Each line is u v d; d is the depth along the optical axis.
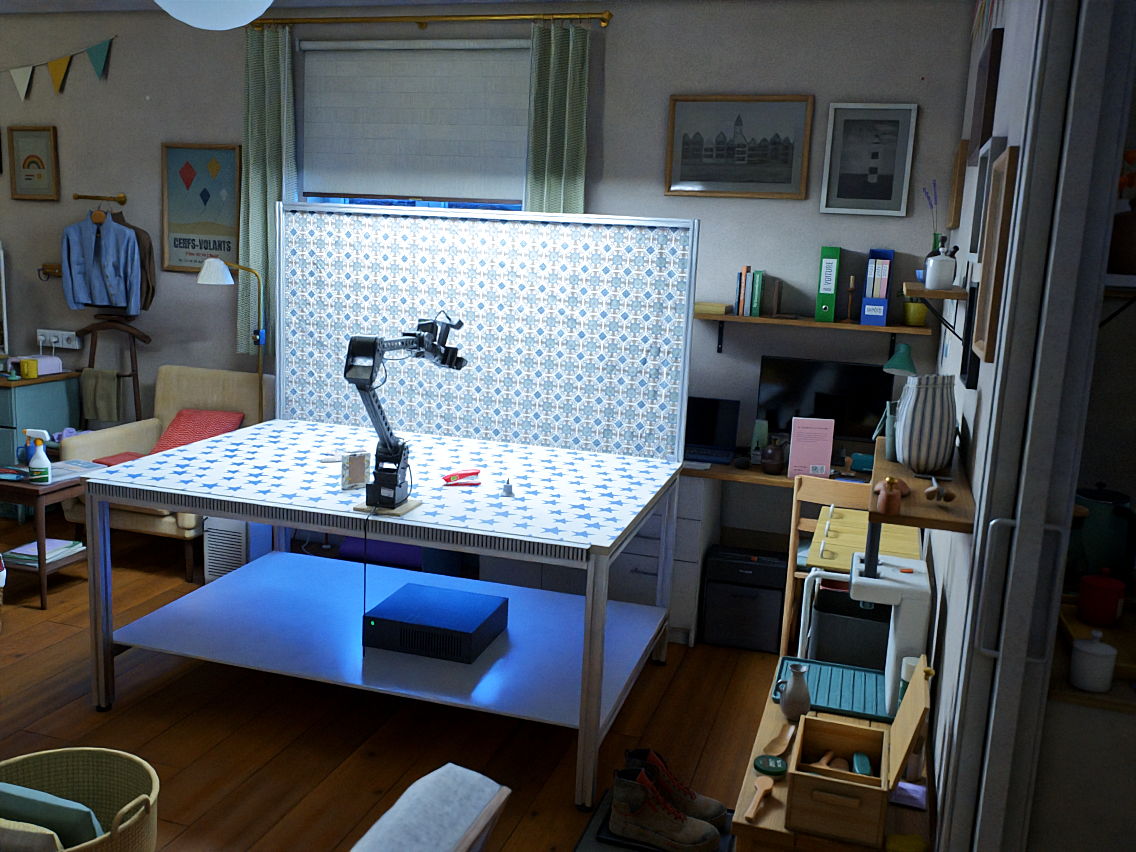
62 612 4.205
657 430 3.876
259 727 3.333
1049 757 1.899
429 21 4.536
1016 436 1.773
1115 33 1.635
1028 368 1.750
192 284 5.296
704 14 4.317
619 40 4.441
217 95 5.081
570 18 4.339
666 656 3.987
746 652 4.130
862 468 4.083
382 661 3.316
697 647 4.157
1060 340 1.683
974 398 2.347
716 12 4.301
